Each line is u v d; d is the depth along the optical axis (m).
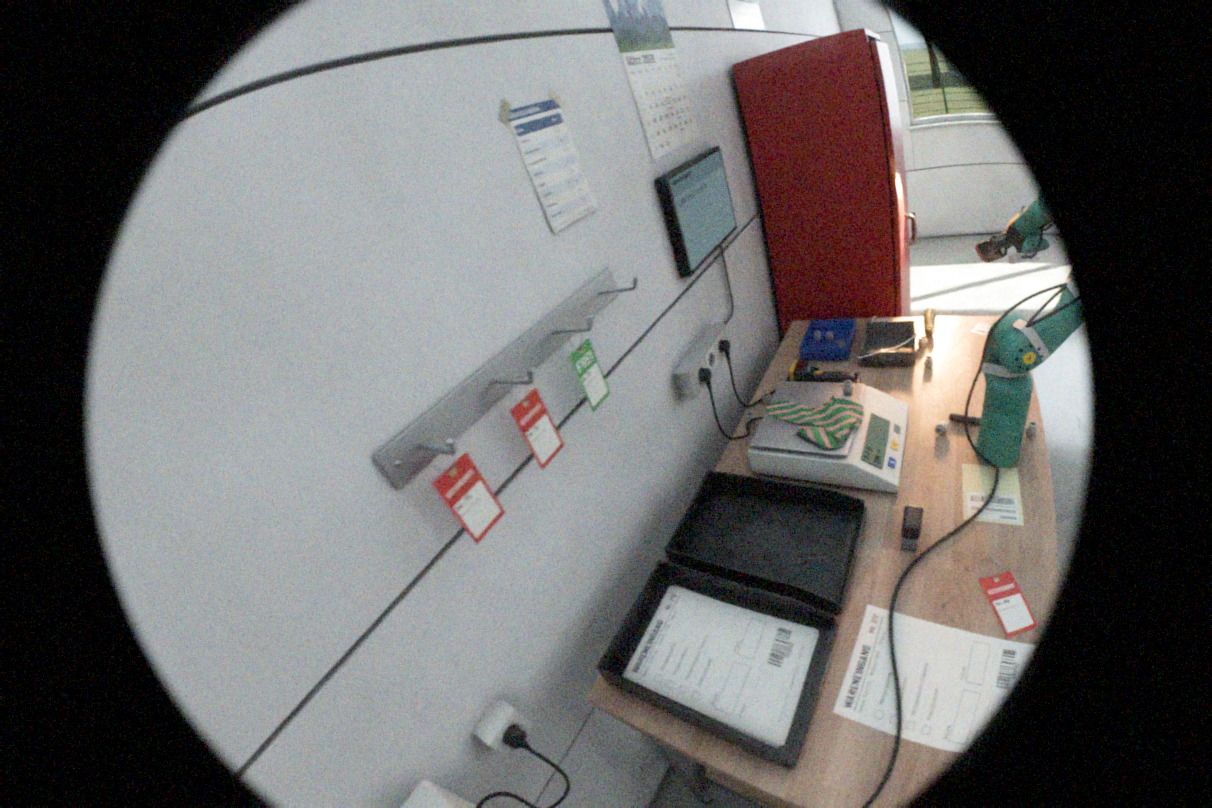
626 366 0.982
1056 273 2.658
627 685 0.736
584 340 0.864
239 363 0.431
